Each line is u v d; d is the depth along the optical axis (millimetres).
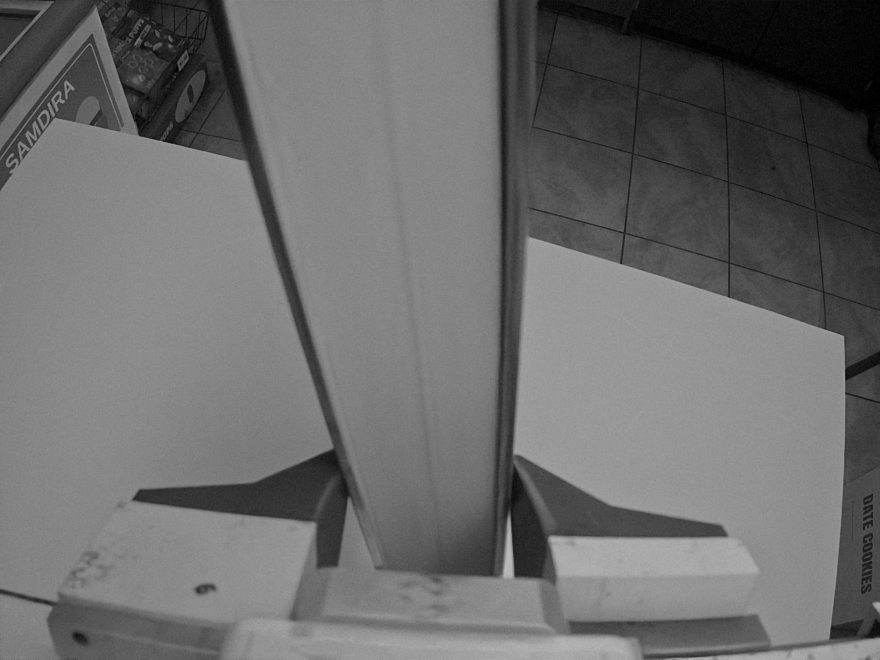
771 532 521
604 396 574
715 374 591
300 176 95
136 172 660
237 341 576
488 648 80
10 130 859
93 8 965
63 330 569
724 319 620
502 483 152
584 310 614
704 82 2147
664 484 538
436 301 114
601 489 534
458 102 86
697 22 2081
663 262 1760
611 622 111
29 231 618
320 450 535
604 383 580
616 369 587
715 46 2198
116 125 1141
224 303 593
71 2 902
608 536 123
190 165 668
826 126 2111
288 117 87
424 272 109
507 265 104
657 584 109
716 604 111
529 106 82
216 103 1941
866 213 1925
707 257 1780
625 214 1830
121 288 594
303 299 112
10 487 496
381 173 95
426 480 161
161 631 91
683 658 105
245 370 564
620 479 539
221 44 76
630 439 556
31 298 582
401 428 143
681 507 529
